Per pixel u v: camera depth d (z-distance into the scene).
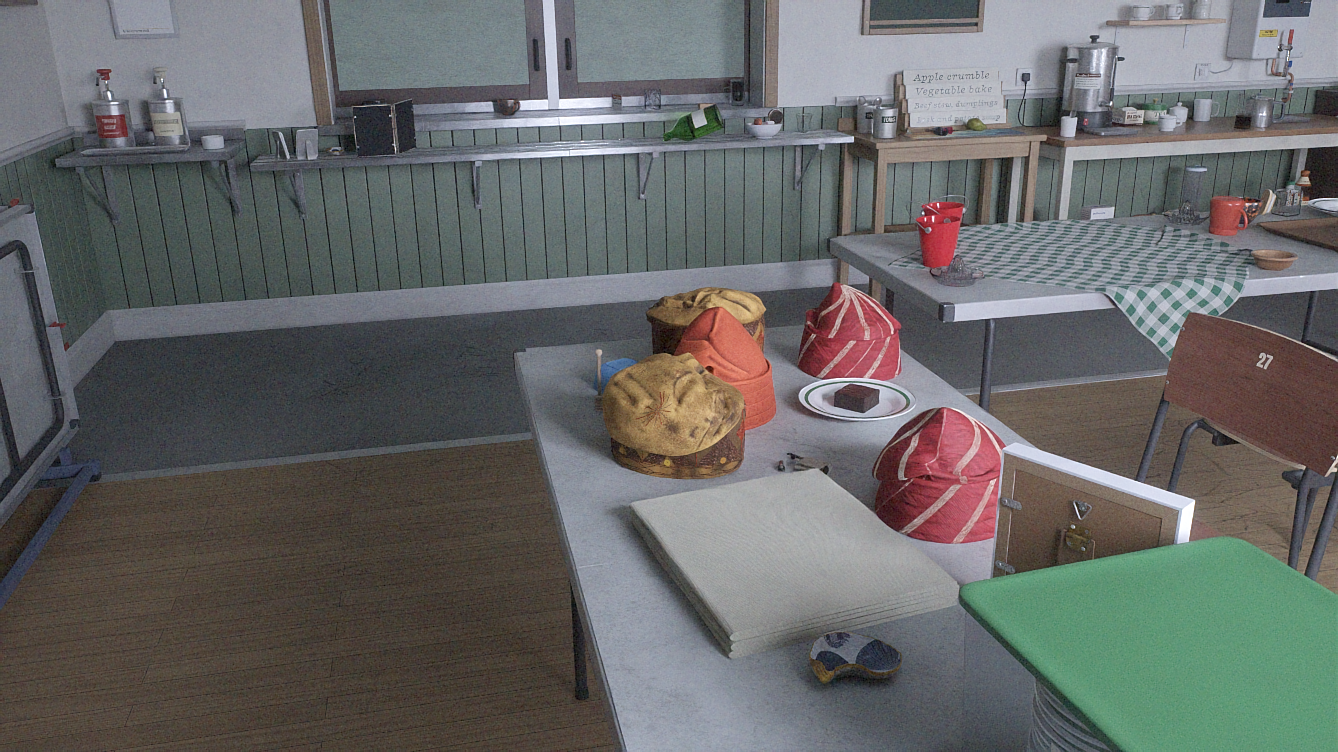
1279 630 0.884
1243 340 1.988
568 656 2.438
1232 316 4.844
